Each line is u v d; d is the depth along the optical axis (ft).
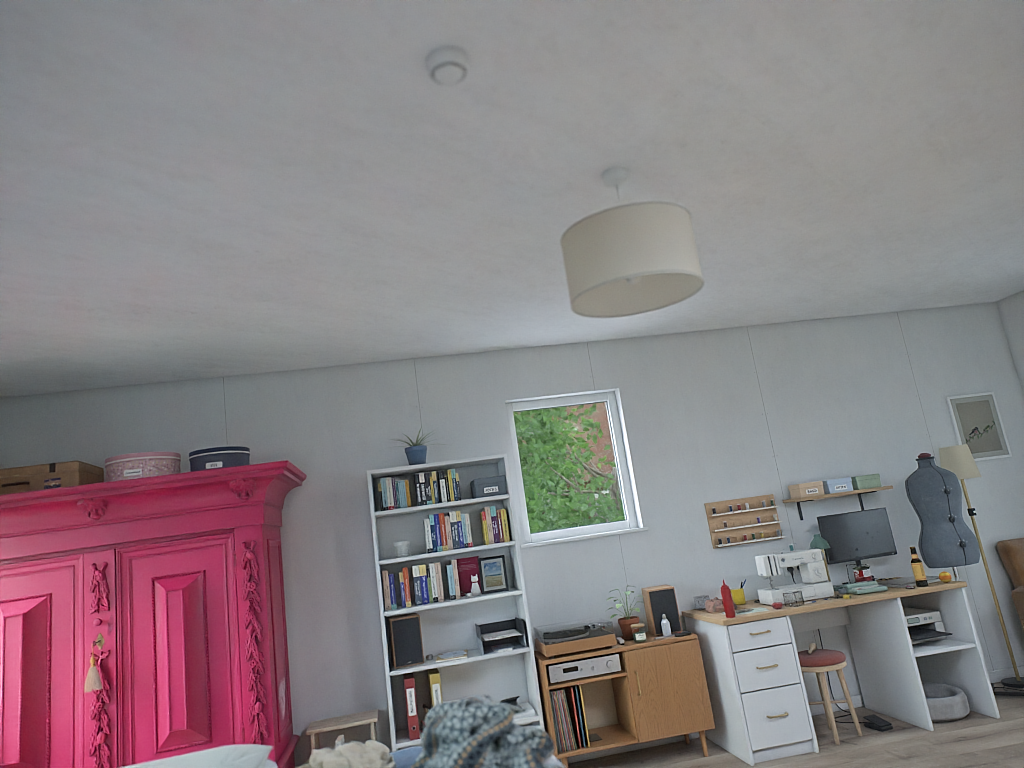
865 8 6.383
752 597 15.854
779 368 17.173
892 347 17.751
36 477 12.517
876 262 13.726
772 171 9.249
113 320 11.157
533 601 15.127
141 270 9.531
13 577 12.050
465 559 14.758
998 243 13.662
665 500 16.039
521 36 6.065
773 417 16.872
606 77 6.787
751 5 6.114
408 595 14.041
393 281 11.139
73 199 7.622
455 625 14.713
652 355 16.758
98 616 12.022
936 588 14.249
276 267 10.013
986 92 8.121
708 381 16.826
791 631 13.693
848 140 8.731
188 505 12.495
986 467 17.407
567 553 15.453
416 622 13.865
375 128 7.069
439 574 14.214
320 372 15.508
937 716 14.061
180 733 11.792
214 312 11.400
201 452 13.236
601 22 6.040
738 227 10.962
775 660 13.520
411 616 13.888
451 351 15.732
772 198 10.082
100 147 6.799
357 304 11.938
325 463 15.105
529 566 15.272
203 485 12.367
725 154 8.614
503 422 15.872
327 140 7.160
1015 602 16.140
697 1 5.966
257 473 12.413
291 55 5.914
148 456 12.928
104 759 11.555
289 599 14.425
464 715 6.772
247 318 11.876
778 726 13.264
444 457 15.507
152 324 11.554
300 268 10.159
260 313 11.727
